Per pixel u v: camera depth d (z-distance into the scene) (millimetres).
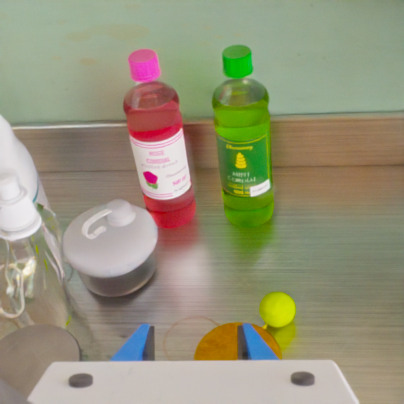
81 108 875
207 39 789
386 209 819
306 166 895
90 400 152
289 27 770
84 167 928
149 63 687
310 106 842
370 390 639
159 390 158
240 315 721
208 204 858
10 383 506
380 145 858
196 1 757
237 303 733
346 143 860
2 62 836
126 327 724
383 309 708
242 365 175
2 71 846
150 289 761
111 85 846
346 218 815
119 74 834
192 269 777
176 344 701
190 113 866
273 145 873
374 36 768
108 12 776
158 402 151
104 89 851
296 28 770
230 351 541
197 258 789
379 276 742
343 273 750
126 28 788
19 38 810
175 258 793
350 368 659
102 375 168
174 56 809
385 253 766
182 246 807
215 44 793
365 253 769
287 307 682
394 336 682
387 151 864
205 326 714
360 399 633
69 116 886
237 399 152
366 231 795
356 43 776
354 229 799
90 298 760
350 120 835
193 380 164
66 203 887
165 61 815
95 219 710
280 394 155
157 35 791
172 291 755
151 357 242
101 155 910
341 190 853
